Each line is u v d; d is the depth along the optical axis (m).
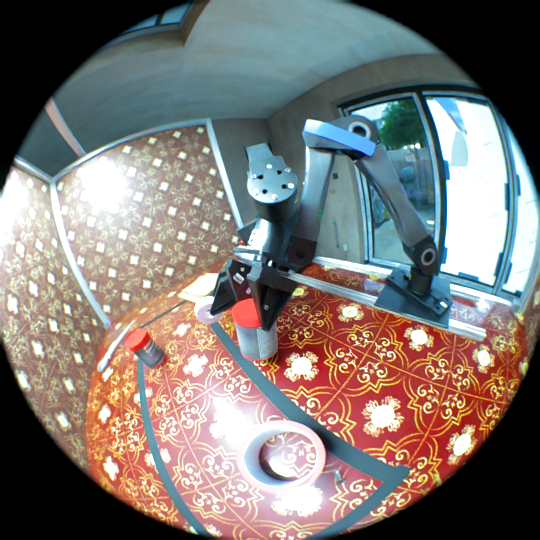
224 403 0.235
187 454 0.132
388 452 0.082
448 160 0.671
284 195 0.173
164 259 0.801
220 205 0.942
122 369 0.326
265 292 0.229
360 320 0.332
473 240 0.748
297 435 0.161
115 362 0.354
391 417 0.131
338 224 1.987
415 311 0.258
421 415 0.104
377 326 0.299
